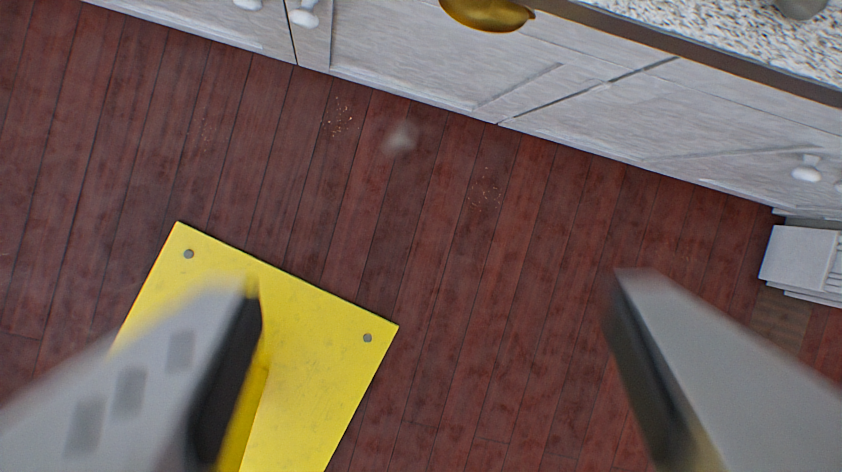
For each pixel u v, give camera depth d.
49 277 1.356
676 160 1.213
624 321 0.096
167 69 1.356
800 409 0.076
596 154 1.496
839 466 0.064
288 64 1.389
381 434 1.477
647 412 0.086
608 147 1.316
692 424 0.077
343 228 1.430
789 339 1.593
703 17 0.547
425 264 1.461
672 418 0.079
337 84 1.405
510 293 1.493
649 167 1.372
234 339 0.093
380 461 1.482
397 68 1.112
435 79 1.117
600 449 1.552
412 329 1.468
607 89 0.847
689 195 1.534
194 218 1.386
